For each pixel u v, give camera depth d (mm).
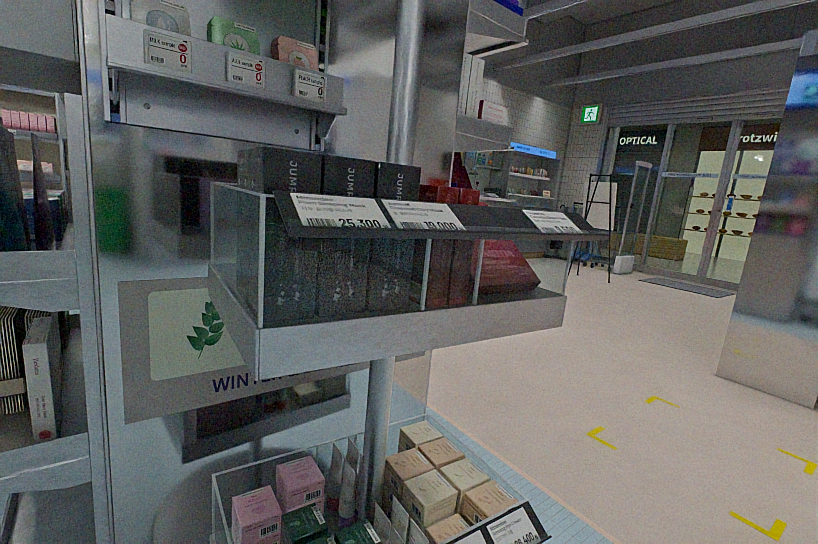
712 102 5166
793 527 1240
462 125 917
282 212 271
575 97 6715
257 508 560
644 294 4499
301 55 586
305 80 550
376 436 533
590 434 1640
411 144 466
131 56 443
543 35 5973
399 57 445
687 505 1291
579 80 5672
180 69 463
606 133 6313
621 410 1860
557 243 472
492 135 981
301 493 568
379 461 543
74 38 480
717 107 5126
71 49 481
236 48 533
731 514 1269
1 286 512
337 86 591
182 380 625
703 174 5417
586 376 2194
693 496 1335
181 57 461
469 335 429
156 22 476
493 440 1539
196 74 483
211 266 487
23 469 565
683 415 1868
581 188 6708
